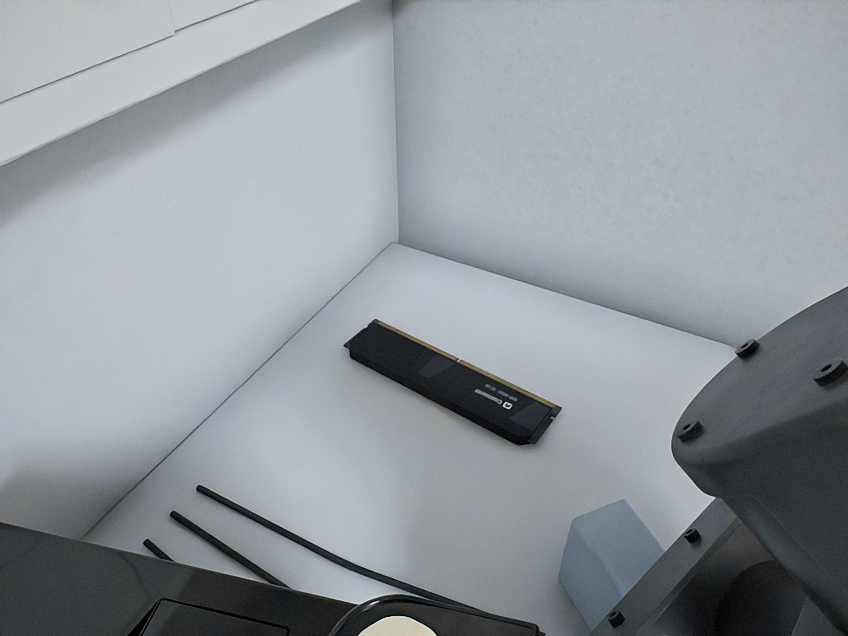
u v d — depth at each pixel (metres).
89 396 0.300
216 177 0.328
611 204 0.421
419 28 0.417
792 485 0.119
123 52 0.191
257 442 0.365
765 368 0.147
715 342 0.425
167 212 0.307
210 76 0.305
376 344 0.414
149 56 0.199
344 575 0.306
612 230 0.431
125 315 0.304
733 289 0.414
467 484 0.344
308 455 0.358
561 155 0.419
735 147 0.366
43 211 0.253
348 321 0.443
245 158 0.342
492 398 0.379
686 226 0.406
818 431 0.110
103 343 0.298
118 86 0.193
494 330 0.435
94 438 0.310
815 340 0.139
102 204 0.275
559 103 0.400
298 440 0.366
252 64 0.326
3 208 0.239
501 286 0.471
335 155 0.413
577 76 0.386
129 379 0.318
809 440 0.112
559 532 0.322
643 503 0.335
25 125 0.173
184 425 0.365
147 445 0.343
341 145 0.415
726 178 0.378
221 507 0.334
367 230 0.477
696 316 0.437
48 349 0.273
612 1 0.355
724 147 0.369
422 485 0.343
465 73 0.419
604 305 0.467
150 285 0.312
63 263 0.267
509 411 0.372
